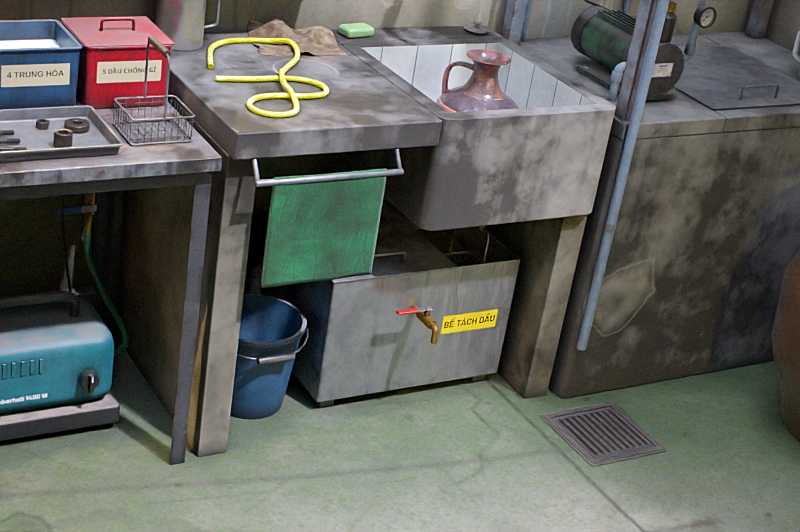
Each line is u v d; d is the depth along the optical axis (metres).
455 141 3.098
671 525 3.235
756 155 3.578
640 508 3.277
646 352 3.730
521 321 3.608
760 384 3.881
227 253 2.987
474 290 3.500
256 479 3.167
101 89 2.946
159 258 3.287
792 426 3.637
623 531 3.188
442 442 3.405
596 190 3.381
